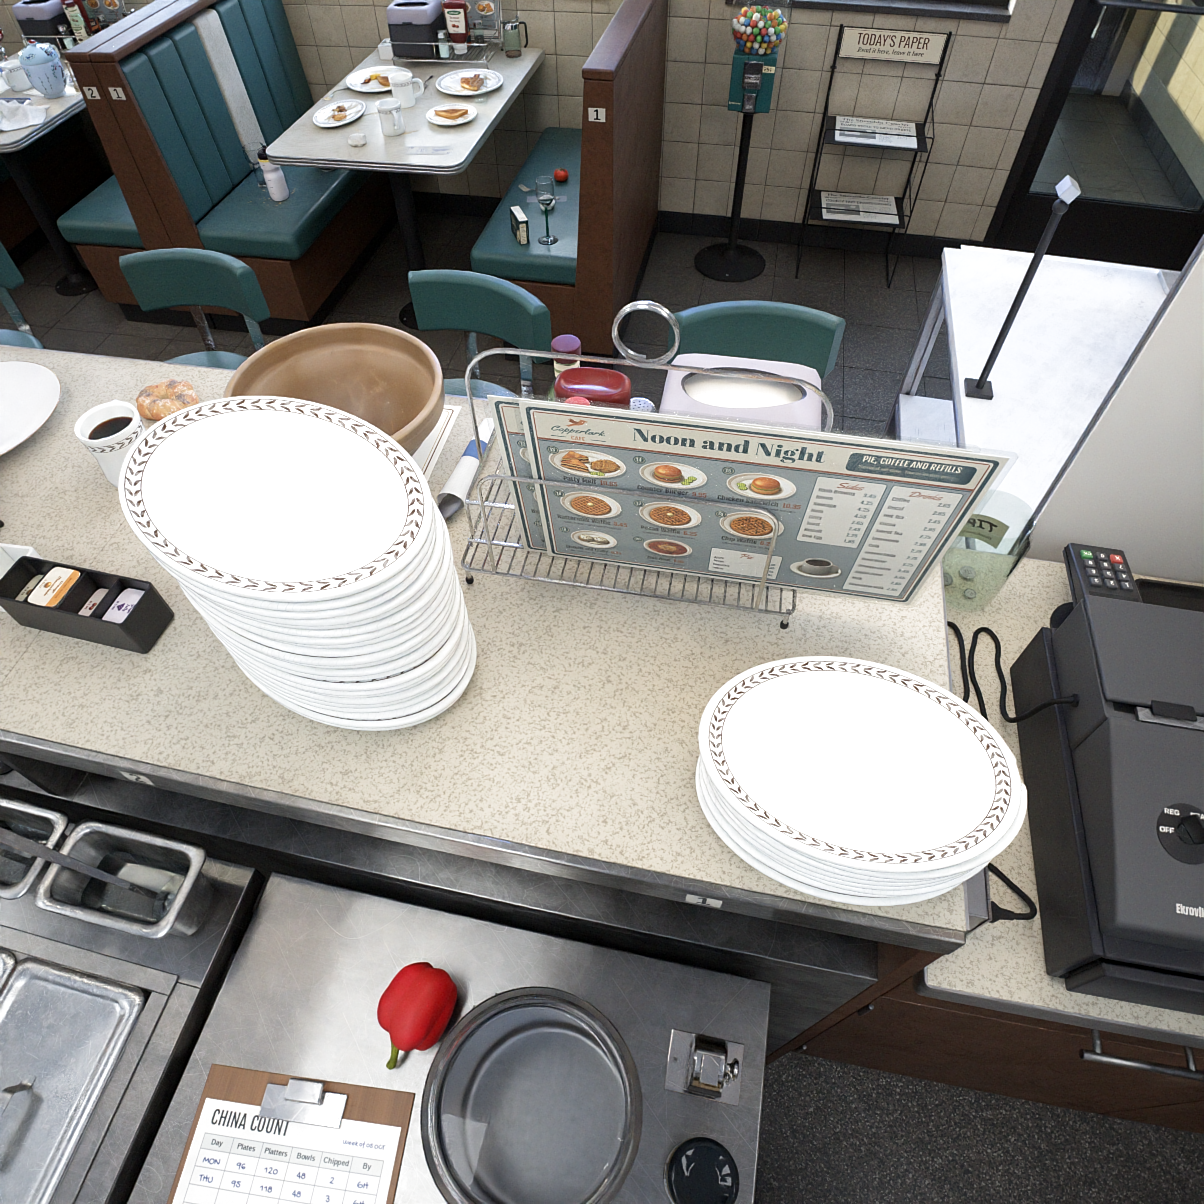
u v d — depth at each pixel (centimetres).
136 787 101.5
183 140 269.2
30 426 113.3
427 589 68.5
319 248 302.3
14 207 346.2
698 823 75.8
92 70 238.5
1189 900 72.2
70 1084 80.0
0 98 293.5
